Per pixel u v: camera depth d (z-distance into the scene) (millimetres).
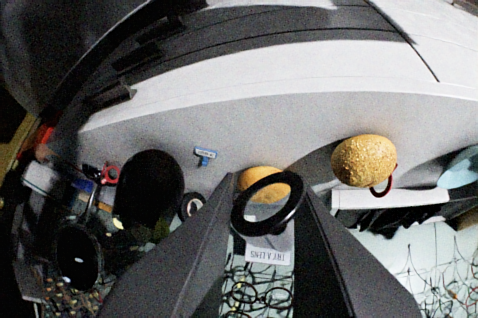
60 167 559
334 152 173
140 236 221
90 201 410
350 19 180
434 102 101
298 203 71
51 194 708
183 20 379
